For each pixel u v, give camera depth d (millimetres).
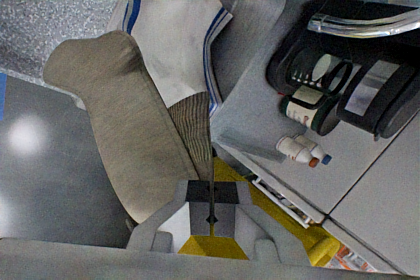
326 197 1065
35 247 66
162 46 520
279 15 621
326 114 744
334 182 1056
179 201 92
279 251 66
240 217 86
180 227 90
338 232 1008
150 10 484
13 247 66
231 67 691
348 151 1046
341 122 1088
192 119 130
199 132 123
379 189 949
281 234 72
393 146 949
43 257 61
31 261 61
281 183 1212
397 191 913
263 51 661
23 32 339
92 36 393
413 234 860
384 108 503
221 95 693
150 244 72
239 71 669
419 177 881
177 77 541
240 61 674
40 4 334
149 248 71
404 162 917
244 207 85
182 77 558
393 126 517
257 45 647
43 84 390
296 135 1102
